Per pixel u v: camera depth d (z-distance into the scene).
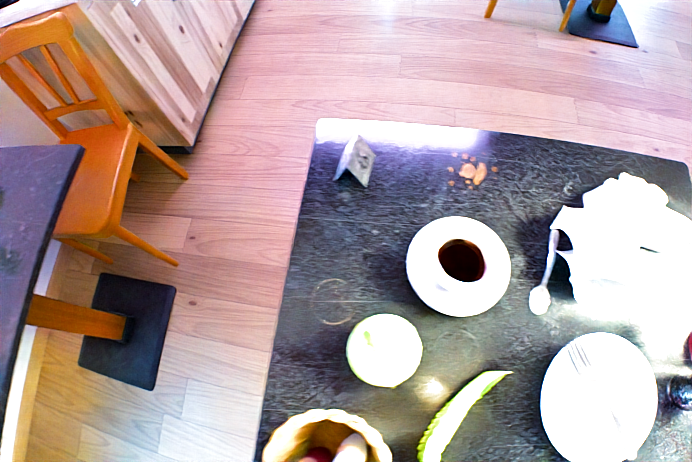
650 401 0.384
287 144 1.505
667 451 0.369
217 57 1.513
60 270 1.419
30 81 1.066
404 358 0.406
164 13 1.094
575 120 1.385
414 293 0.494
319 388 0.468
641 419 0.381
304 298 0.511
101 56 0.944
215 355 1.249
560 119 1.394
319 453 0.388
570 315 0.455
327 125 0.604
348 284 0.510
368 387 0.461
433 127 0.578
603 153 0.527
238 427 1.156
